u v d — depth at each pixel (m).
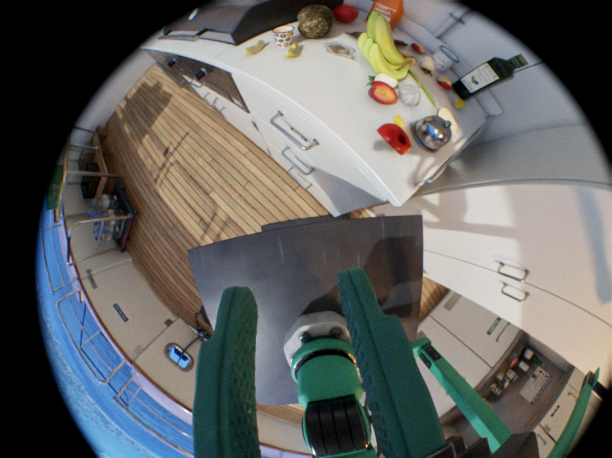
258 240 0.301
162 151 0.719
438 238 0.627
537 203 0.141
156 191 0.826
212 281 0.306
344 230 0.322
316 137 0.318
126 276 0.774
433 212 0.523
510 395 0.625
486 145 0.335
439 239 0.625
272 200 1.069
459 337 1.049
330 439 0.137
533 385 0.480
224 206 1.016
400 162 0.272
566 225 0.089
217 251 0.292
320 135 0.298
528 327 0.336
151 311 0.904
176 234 0.984
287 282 0.333
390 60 0.145
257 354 0.370
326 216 1.146
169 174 0.819
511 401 0.577
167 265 1.029
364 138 0.250
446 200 0.416
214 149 0.864
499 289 0.436
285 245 0.312
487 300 0.562
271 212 1.091
